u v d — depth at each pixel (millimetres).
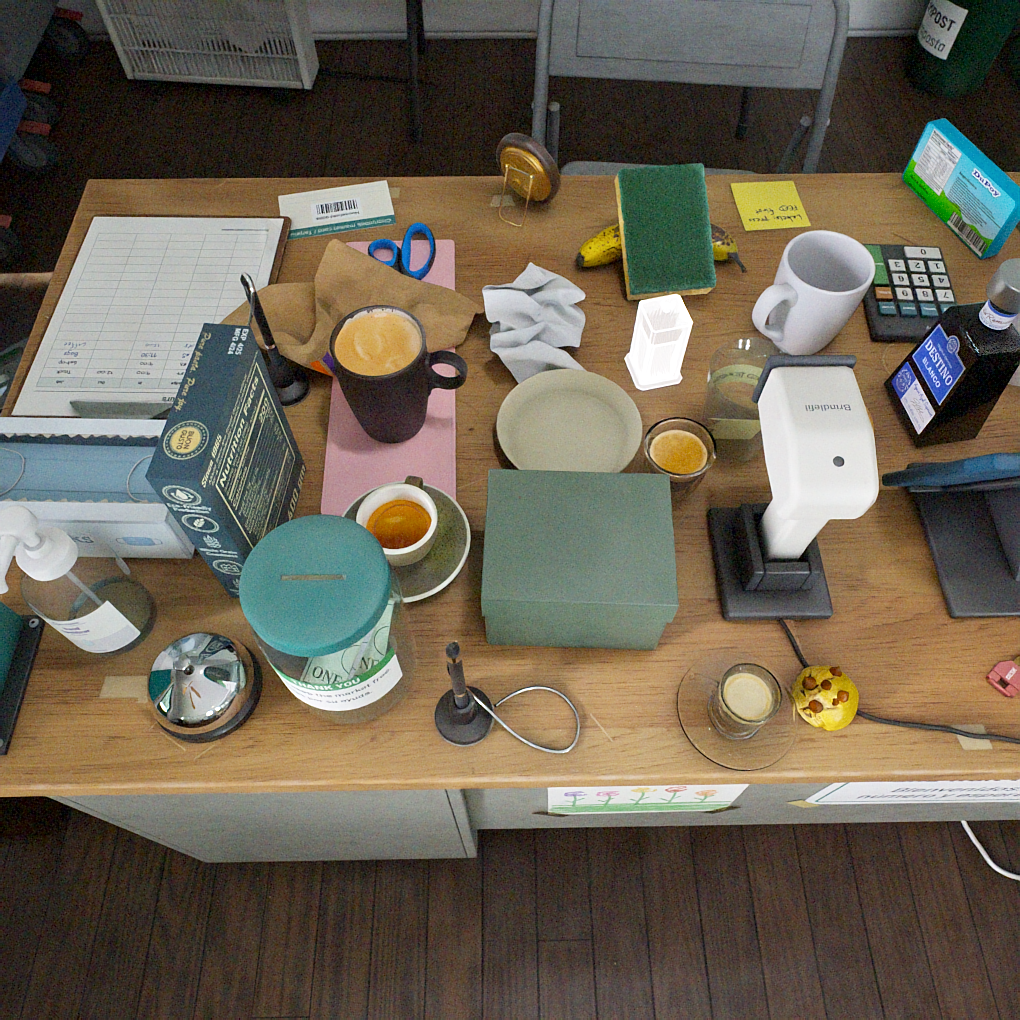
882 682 660
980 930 1239
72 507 662
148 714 645
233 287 869
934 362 731
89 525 663
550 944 1227
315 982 1201
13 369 1489
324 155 2154
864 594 699
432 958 1217
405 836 1080
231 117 2234
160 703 609
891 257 887
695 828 1311
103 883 1267
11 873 1274
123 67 2248
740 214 939
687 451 708
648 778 623
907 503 745
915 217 940
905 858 1289
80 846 1294
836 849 1296
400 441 771
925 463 723
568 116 2242
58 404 792
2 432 699
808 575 662
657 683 659
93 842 1297
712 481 757
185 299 861
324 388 810
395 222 930
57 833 1303
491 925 1239
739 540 692
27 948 1222
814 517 581
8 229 1872
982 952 1224
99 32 2400
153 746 632
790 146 1351
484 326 852
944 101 2283
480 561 714
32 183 2094
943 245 916
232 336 593
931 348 733
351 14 2368
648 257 847
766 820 1080
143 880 1269
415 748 632
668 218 849
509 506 631
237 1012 1181
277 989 1196
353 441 775
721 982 1203
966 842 1302
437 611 690
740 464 766
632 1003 1189
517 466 738
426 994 1194
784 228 929
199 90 2296
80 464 699
